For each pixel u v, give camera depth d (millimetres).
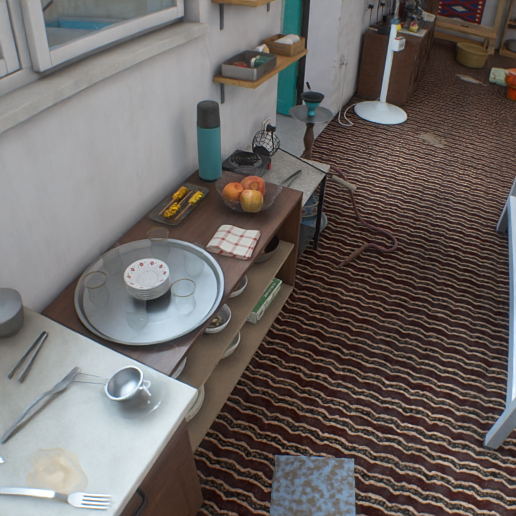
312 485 1244
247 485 1242
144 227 1313
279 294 1714
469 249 2106
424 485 1248
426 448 1341
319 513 1180
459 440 1361
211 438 1352
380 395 1491
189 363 1215
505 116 3474
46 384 763
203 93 1486
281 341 1654
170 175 1461
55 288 1104
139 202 1346
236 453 1318
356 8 2892
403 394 1495
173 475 879
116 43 1122
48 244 1038
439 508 1191
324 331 1698
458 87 3917
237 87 1697
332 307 1792
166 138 1373
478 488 1233
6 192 873
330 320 1740
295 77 2957
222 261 1215
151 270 1114
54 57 918
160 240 1142
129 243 1229
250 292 1428
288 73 2943
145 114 1237
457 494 1222
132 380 767
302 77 2961
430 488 1240
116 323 1031
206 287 1134
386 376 1551
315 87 2966
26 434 685
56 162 983
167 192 1476
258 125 1995
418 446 1347
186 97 1400
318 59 2838
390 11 4009
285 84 3003
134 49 1087
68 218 1078
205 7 1321
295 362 1586
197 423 1297
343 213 2277
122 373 764
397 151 2826
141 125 1237
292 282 1737
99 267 1172
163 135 1353
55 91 875
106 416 726
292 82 2968
